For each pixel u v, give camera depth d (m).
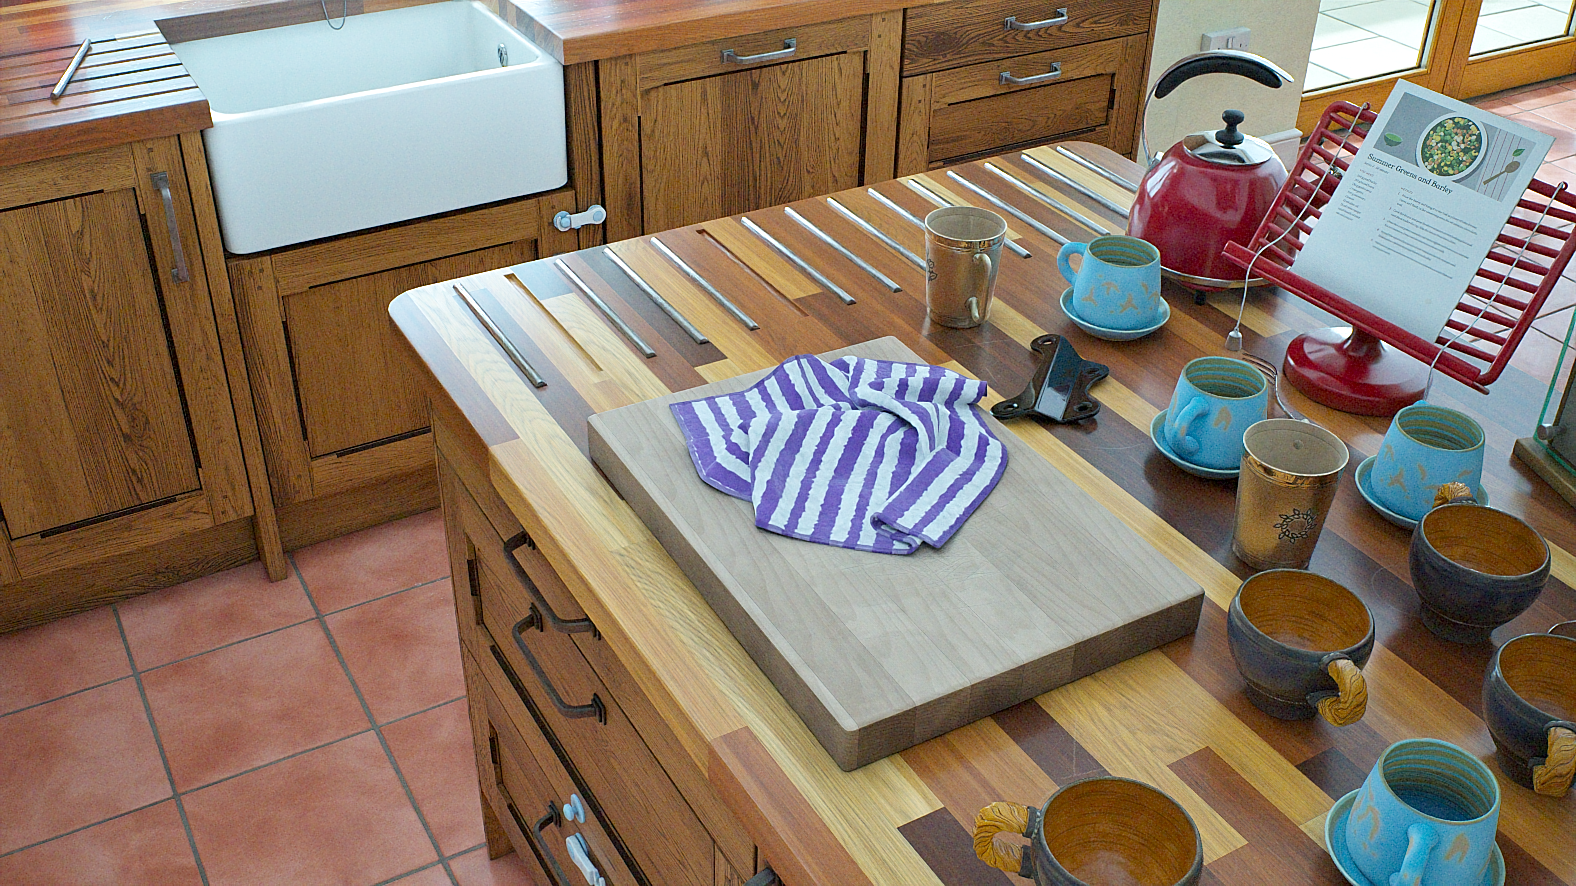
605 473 1.441
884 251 1.857
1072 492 1.359
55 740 2.395
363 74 2.801
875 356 1.554
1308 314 1.744
